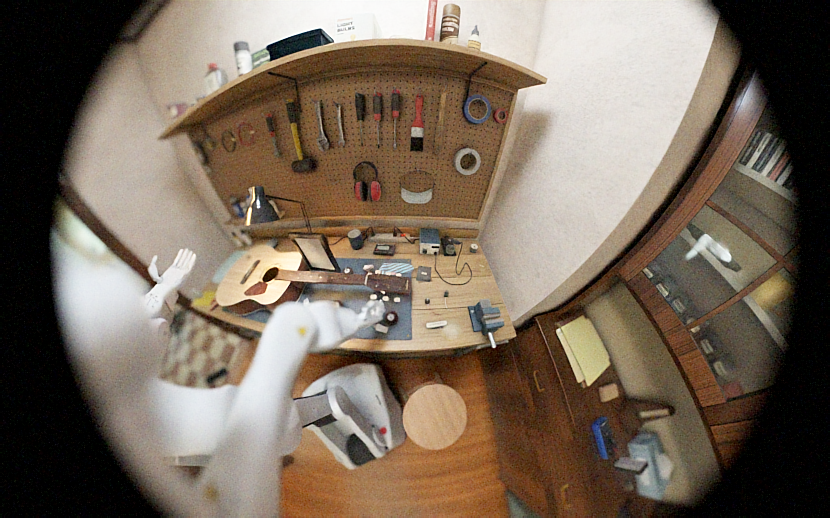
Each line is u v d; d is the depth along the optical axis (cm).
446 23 21.6
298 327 19.1
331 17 17.9
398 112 44.2
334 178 62.2
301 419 23.0
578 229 33.1
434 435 40.8
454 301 63.5
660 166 10.3
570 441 20.9
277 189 59.7
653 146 10.1
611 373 32.0
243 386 8.9
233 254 64.6
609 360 36.4
